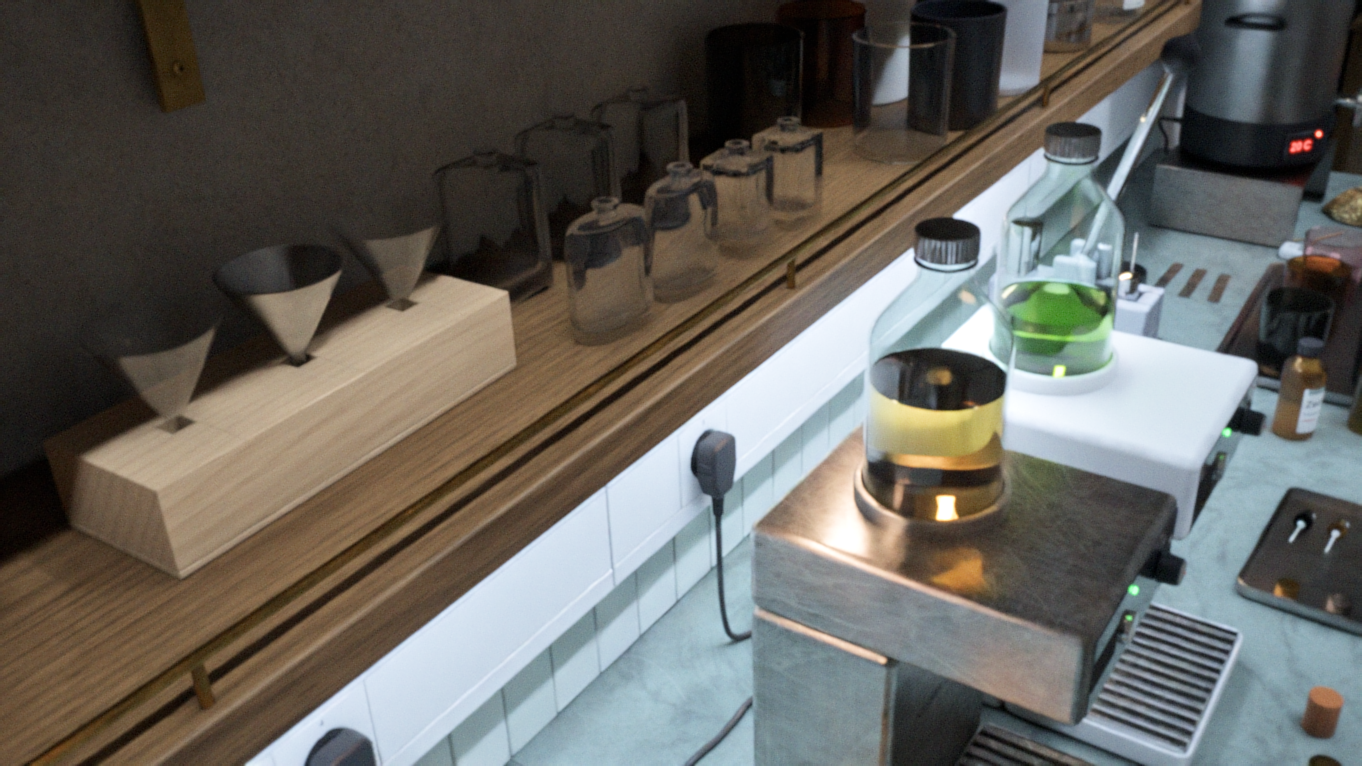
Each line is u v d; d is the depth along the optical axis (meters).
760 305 0.770
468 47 0.828
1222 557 1.257
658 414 0.680
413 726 0.831
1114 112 1.819
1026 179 1.574
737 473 1.122
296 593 0.500
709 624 1.197
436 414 0.663
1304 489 1.328
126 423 0.577
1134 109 1.902
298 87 0.724
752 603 1.222
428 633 0.821
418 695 0.828
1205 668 1.074
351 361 0.623
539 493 0.608
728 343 0.727
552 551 0.915
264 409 0.584
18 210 0.607
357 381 0.609
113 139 0.638
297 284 0.629
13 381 0.625
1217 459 0.941
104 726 0.439
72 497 0.573
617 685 1.128
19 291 0.617
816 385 1.215
